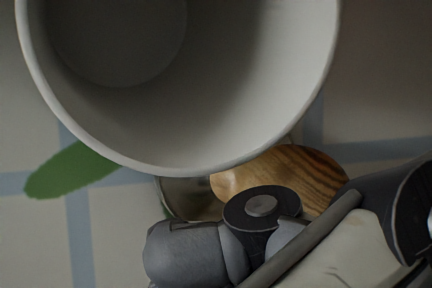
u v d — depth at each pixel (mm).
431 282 73
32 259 293
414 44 312
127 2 270
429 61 316
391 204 73
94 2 267
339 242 75
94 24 269
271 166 220
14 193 284
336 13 185
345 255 73
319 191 217
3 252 289
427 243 73
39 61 171
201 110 229
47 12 264
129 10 271
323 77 188
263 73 215
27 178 284
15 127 278
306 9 197
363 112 315
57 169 286
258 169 223
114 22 271
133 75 278
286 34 208
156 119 232
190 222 114
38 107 278
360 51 307
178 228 111
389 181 76
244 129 202
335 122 312
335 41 187
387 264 73
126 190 296
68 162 287
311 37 195
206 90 239
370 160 322
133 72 278
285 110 194
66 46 269
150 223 303
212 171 187
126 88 276
